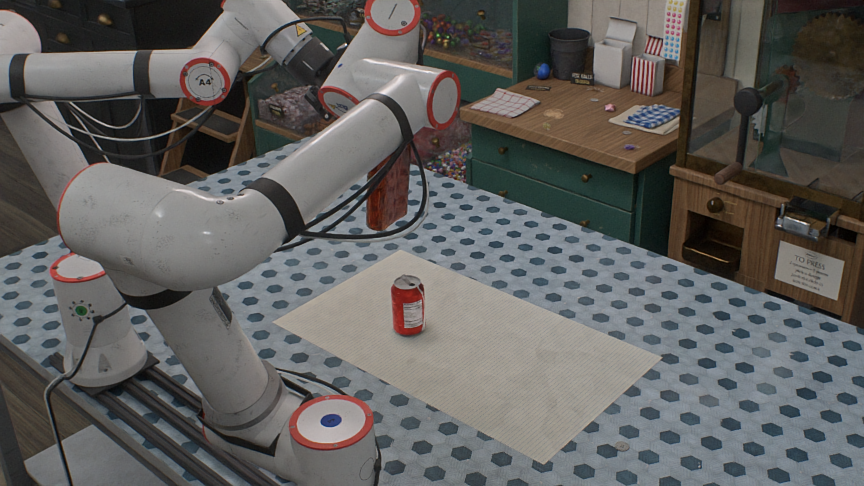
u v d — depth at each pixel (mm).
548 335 1949
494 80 2924
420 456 1648
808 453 1627
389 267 2201
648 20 2770
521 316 2011
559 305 2044
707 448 1645
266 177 1134
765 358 1862
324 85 1366
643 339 1928
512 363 1870
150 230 1062
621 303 2044
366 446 1342
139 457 1753
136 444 1710
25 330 2018
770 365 1842
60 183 1791
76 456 2500
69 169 1790
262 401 1367
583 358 1878
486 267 2190
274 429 1374
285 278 2172
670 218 2612
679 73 2736
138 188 1102
